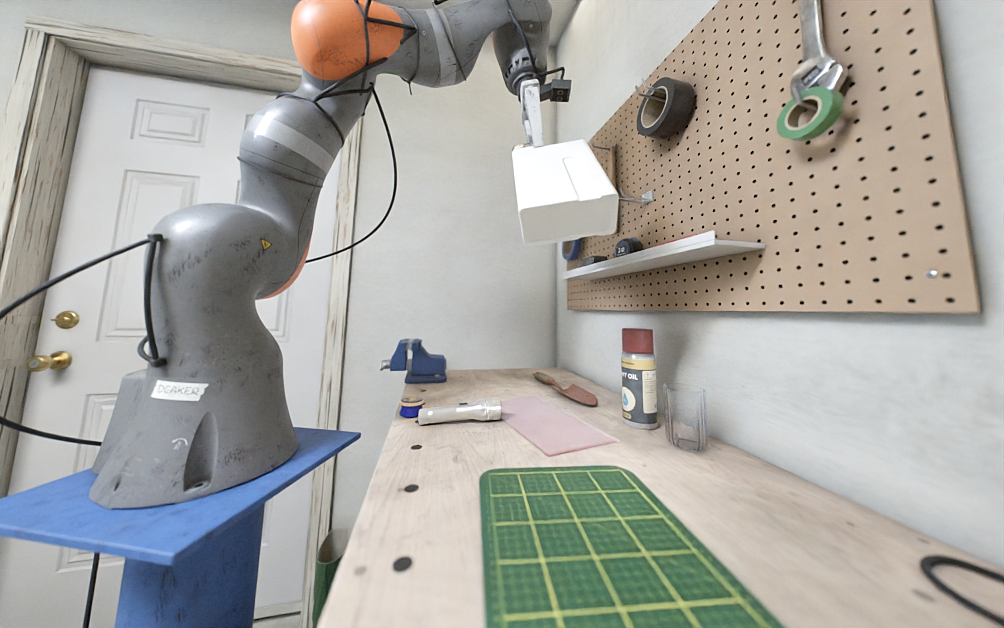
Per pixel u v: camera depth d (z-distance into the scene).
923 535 0.325
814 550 0.301
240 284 0.476
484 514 0.340
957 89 0.323
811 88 0.391
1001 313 0.292
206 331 0.450
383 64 0.567
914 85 0.336
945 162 0.313
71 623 0.979
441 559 0.282
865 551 0.301
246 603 0.489
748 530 0.327
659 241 0.709
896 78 0.350
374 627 0.220
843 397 0.400
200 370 0.449
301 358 1.202
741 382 0.532
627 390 0.628
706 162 0.594
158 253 0.431
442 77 0.643
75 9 1.069
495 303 1.285
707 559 0.284
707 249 0.496
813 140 0.425
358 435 0.635
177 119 1.198
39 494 0.416
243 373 0.481
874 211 0.363
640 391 0.612
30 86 1.006
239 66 1.166
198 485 0.426
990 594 0.257
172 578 0.421
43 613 0.968
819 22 0.410
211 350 0.455
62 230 1.081
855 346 0.391
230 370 0.469
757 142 0.500
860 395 0.385
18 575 0.965
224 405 0.458
